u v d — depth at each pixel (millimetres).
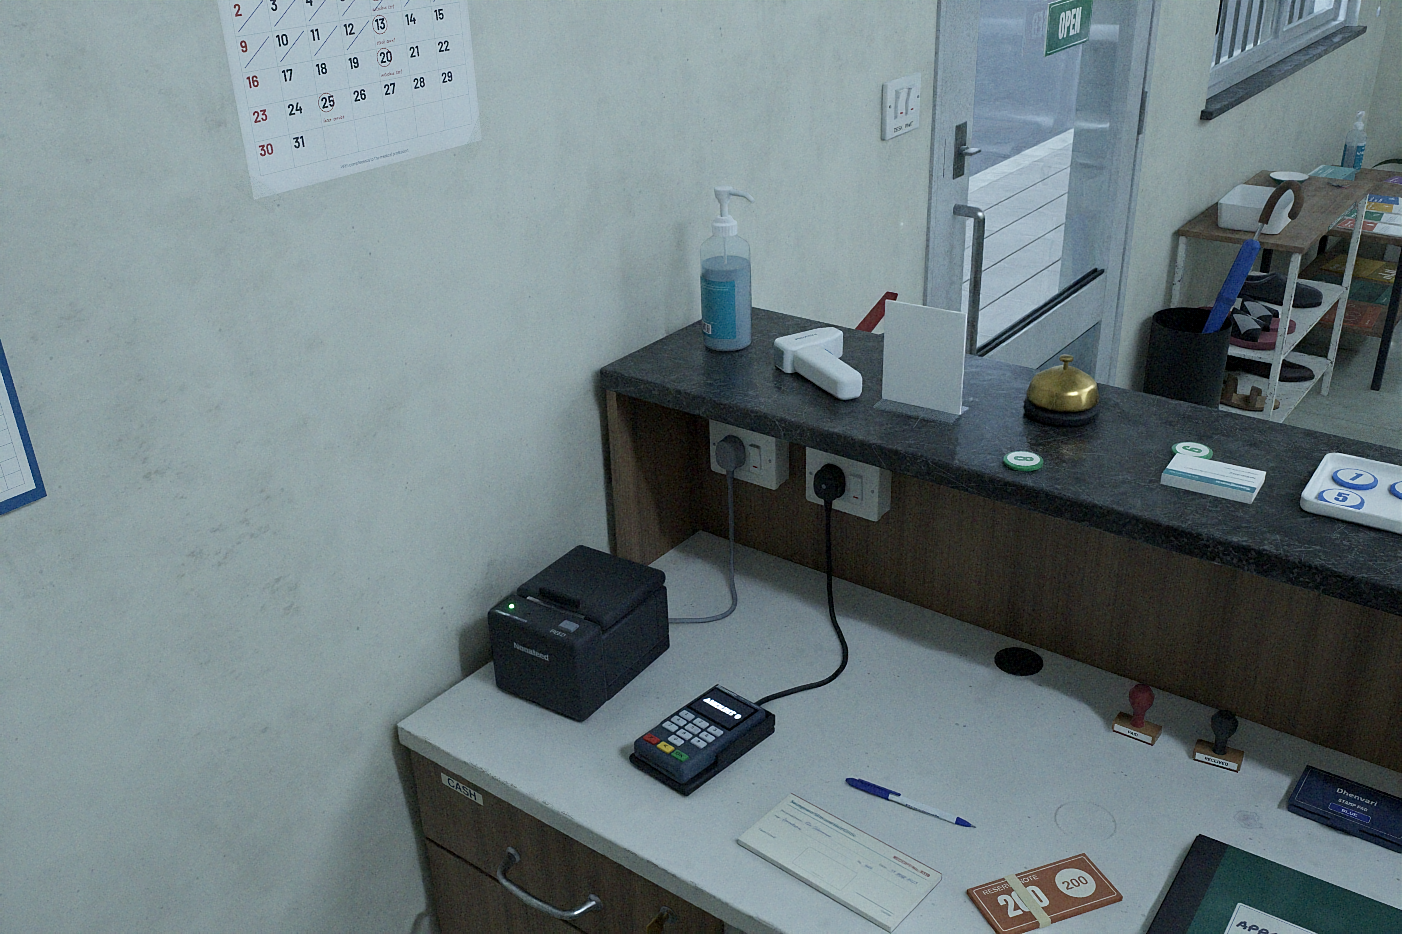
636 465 1769
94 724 1243
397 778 1603
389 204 1367
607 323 1702
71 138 1084
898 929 1237
